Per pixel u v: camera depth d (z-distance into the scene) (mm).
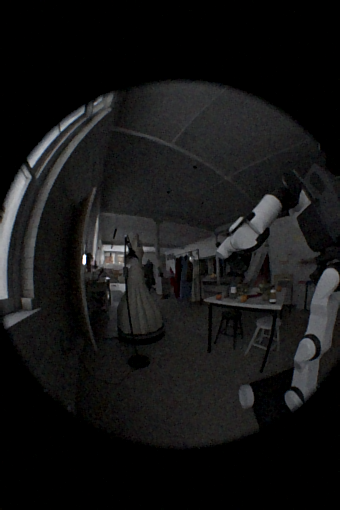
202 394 558
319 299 247
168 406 445
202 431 216
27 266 317
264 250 3355
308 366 195
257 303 825
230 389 554
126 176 2914
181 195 4439
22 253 291
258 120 857
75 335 902
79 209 1017
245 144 1666
